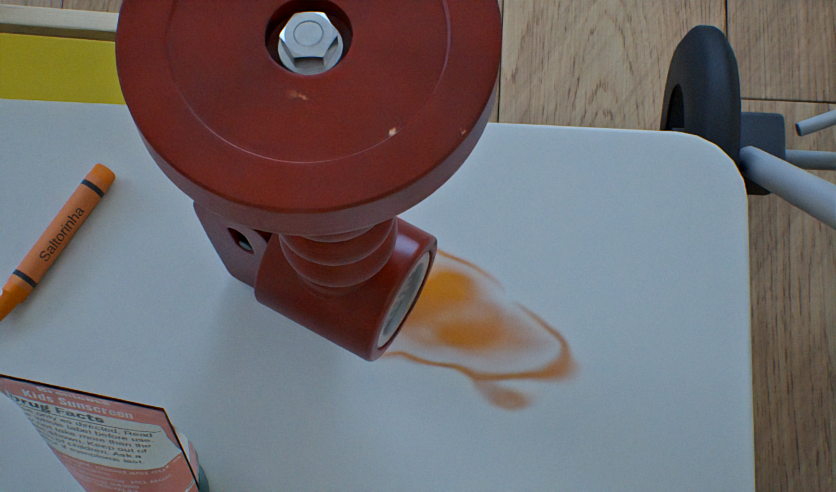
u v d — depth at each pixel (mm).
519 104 1106
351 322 501
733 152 904
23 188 596
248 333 570
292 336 569
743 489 543
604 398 557
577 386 559
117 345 569
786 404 1015
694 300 571
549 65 1118
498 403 557
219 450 553
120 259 583
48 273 581
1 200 594
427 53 359
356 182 345
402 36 361
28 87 827
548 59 1120
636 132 599
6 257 584
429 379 561
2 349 570
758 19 1129
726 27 1129
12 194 595
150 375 565
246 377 563
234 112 354
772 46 1120
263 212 346
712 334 566
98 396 404
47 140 603
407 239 505
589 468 547
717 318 568
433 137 349
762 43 1121
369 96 355
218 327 571
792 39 1122
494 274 577
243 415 558
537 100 1107
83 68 831
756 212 1069
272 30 370
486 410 556
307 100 355
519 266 578
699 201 587
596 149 596
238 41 362
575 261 578
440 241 583
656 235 582
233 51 361
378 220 357
